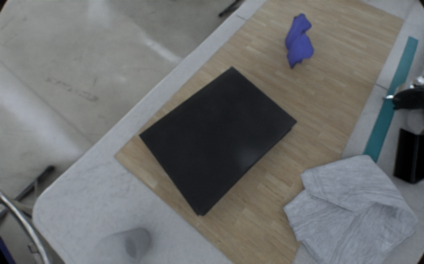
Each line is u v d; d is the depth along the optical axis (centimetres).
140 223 25.2
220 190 24.3
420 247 24.4
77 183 27.3
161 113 31.8
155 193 26.6
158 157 25.9
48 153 103.2
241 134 27.5
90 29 143.1
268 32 40.2
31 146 104.7
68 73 125.8
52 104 115.9
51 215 25.5
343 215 24.5
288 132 29.7
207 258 23.7
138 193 26.8
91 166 28.3
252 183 27.3
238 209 25.8
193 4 157.0
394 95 31.2
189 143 26.8
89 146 105.1
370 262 22.7
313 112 32.3
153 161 28.5
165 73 126.8
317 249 23.2
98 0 157.2
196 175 25.0
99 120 111.8
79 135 107.7
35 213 25.8
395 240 23.4
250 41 39.1
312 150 29.5
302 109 32.5
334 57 37.5
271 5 43.9
